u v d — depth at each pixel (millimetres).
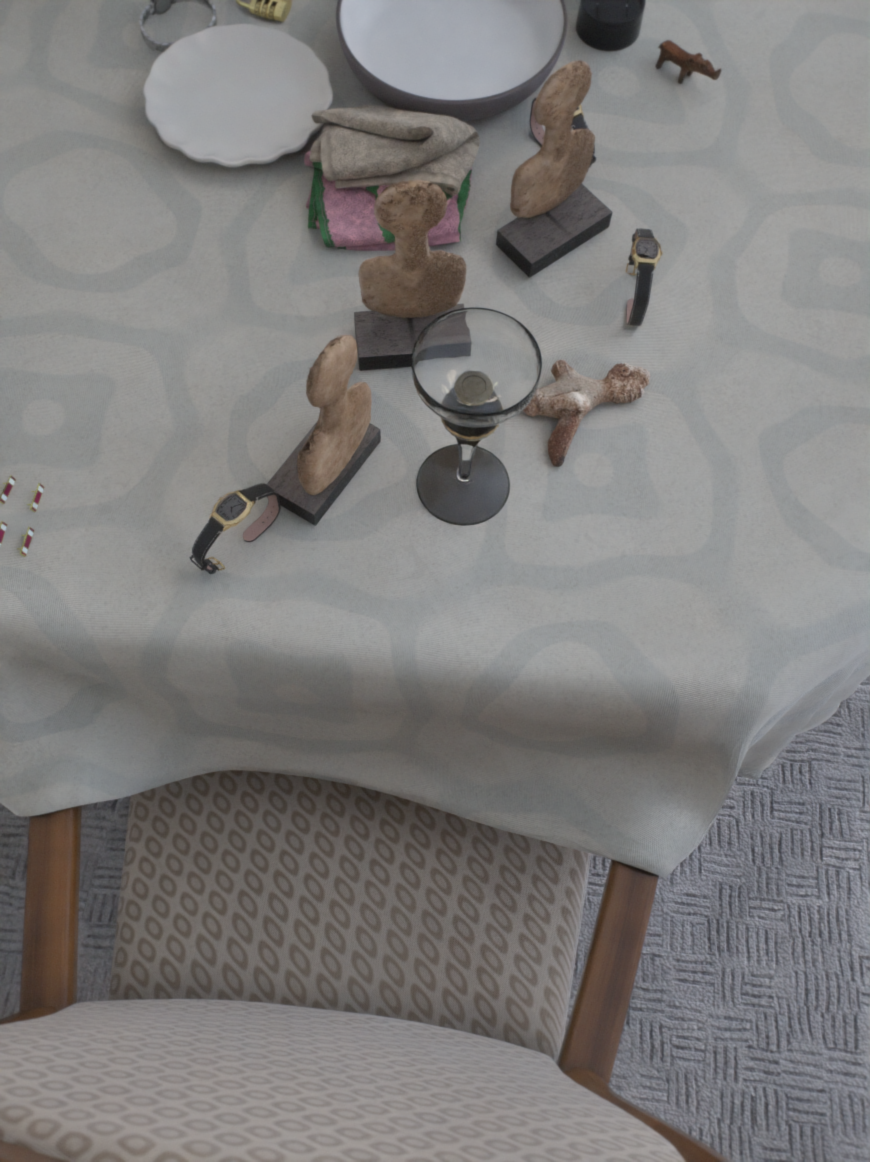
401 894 1120
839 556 946
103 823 1634
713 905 1601
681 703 904
